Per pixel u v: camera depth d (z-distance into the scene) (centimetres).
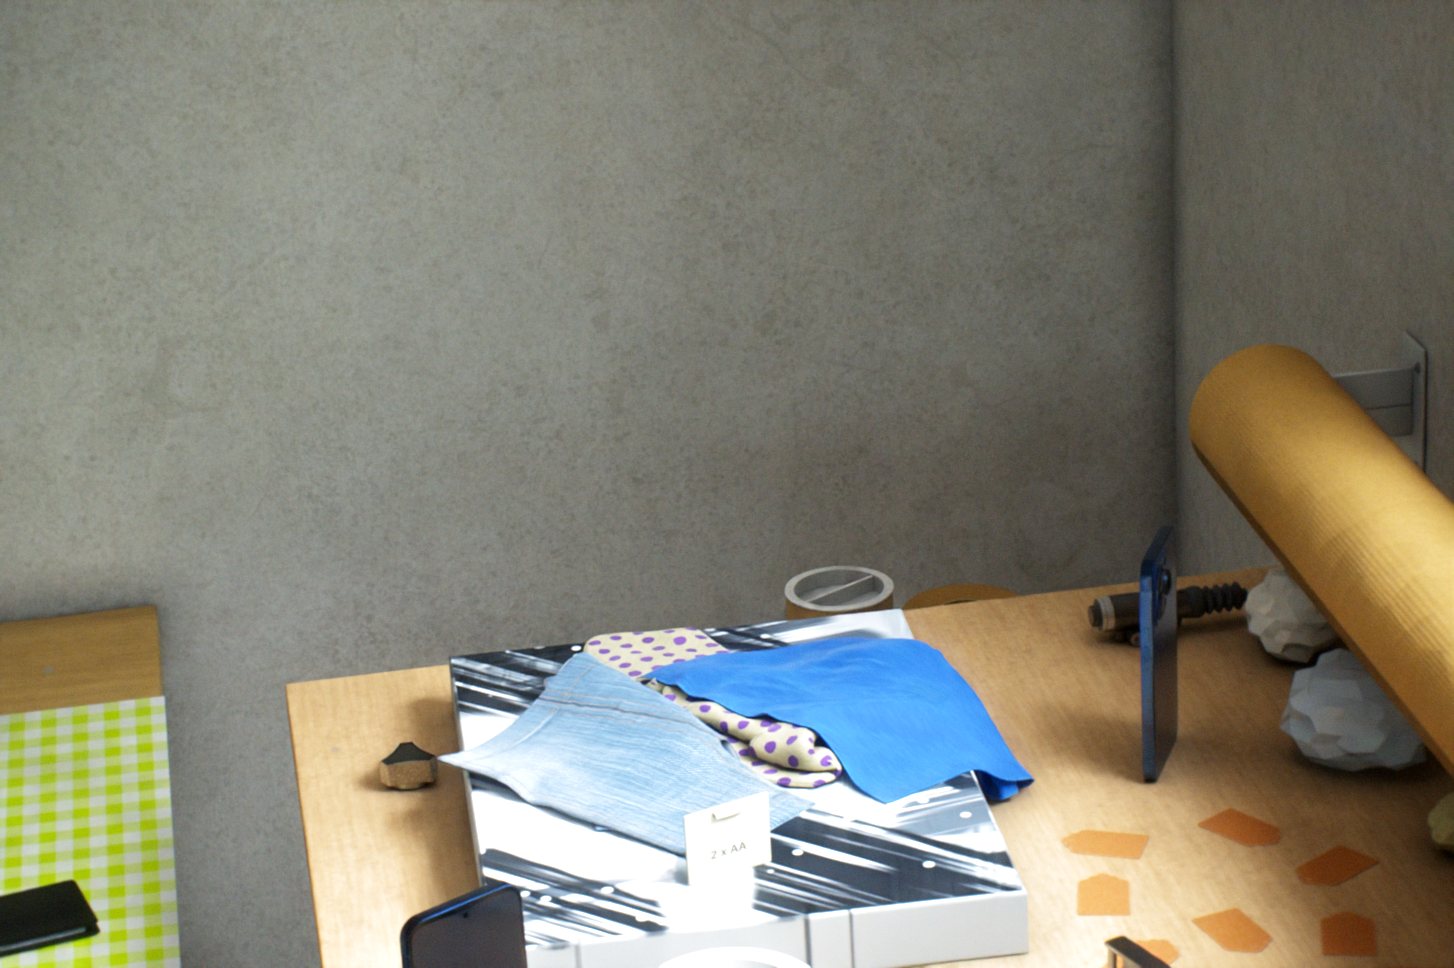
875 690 226.4
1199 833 218.9
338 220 287.9
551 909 206.7
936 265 297.0
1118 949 199.6
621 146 289.3
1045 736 232.2
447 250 290.2
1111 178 296.6
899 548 305.5
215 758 302.8
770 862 210.3
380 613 300.4
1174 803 222.6
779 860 210.5
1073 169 295.8
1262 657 241.1
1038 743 231.4
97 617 294.1
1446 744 194.4
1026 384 301.9
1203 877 213.8
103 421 290.9
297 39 282.3
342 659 301.3
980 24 290.3
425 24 283.4
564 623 303.2
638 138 289.3
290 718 241.6
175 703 300.5
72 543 294.2
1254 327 279.0
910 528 305.0
